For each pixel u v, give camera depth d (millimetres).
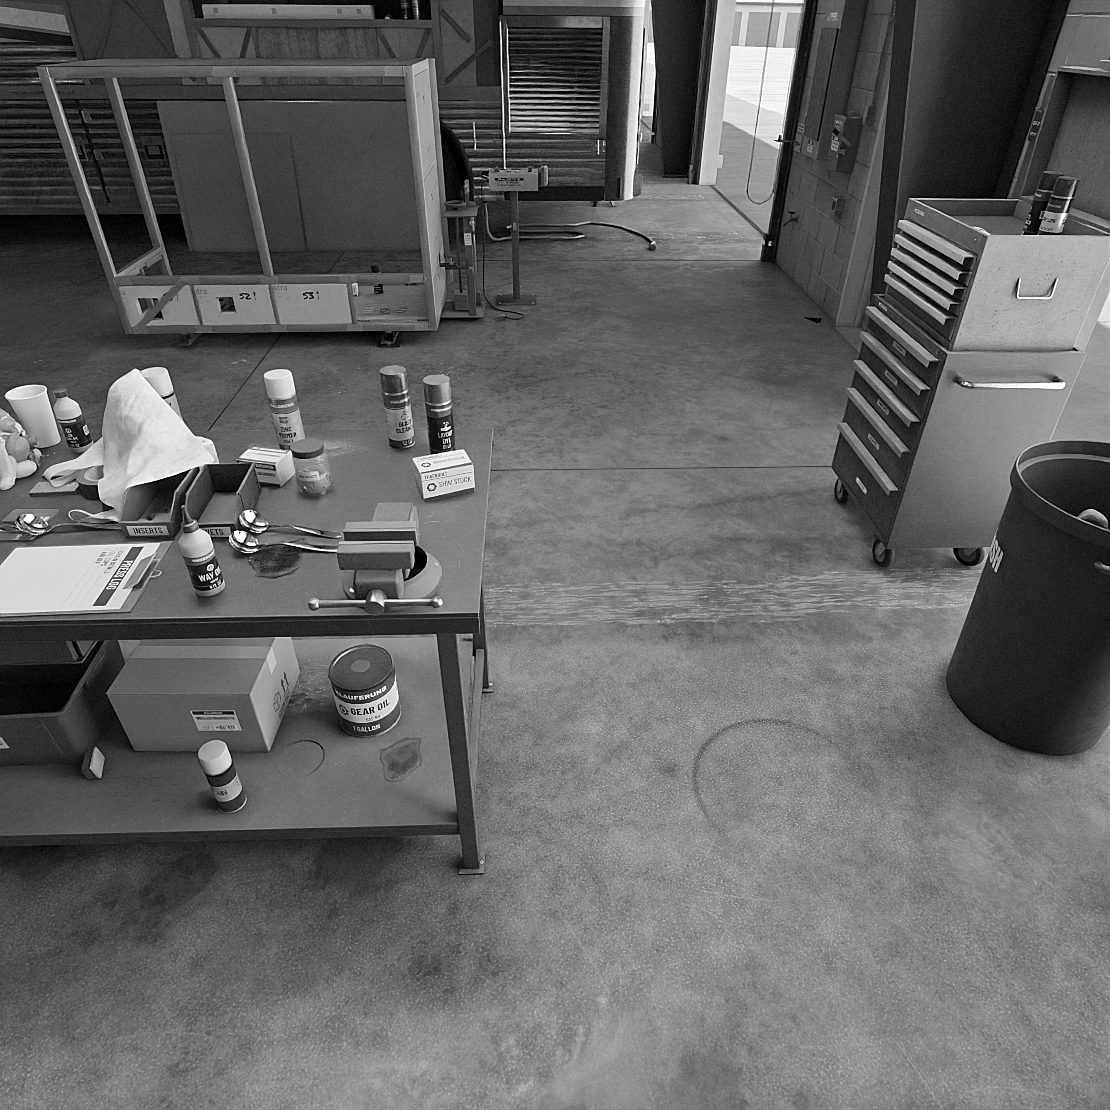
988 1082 1564
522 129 6590
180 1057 1588
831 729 2342
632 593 2883
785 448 3859
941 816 2089
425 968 1744
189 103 6335
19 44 6080
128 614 1376
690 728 2340
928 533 2847
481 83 6375
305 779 1930
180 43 6125
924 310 2560
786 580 2958
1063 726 2182
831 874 1945
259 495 1718
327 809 1858
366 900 1877
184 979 1718
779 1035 1635
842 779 2188
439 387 1755
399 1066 1580
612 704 2419
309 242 6915
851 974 1741
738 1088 1553
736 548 3132
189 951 1769
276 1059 1588
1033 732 2227
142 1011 1661
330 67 4011
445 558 1527
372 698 1968
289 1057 1591
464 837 1860
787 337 5193
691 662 2579
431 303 4762
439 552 1544
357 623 1394
